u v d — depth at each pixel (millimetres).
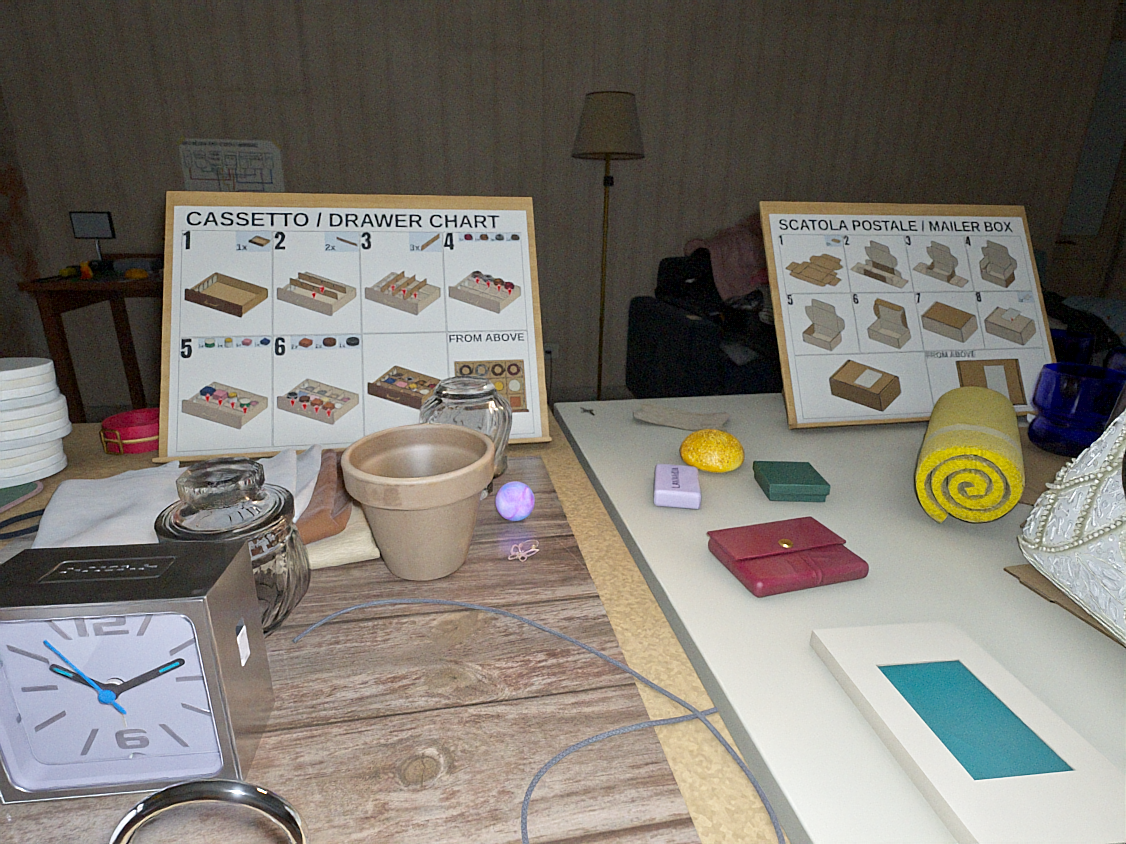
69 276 2364
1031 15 3162
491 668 380
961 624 429
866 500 612
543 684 368
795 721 345
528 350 759
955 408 643
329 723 338
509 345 756
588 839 278
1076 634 421
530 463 687
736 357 2479
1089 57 3292
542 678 373
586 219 3079
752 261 2944
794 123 3116
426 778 306
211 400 687
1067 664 392
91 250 2727
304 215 740
